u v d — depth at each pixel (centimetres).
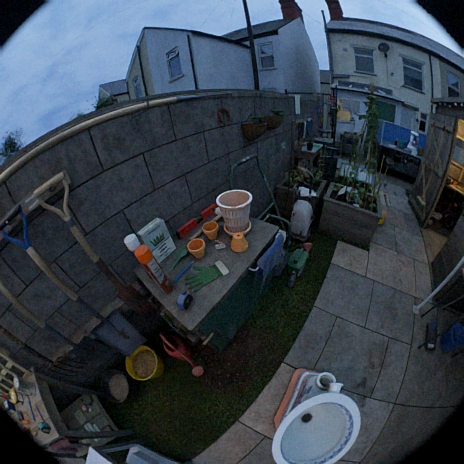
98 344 70.4
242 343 118.8
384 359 76.5
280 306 140.2
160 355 112.9
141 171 80.2
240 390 88.7
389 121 311.6
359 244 174.6
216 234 106.1
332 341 105.3
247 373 98.8
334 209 178.2
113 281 71.6
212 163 119.4
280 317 132.0
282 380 90.4
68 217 49.4
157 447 45.3
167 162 90.7
